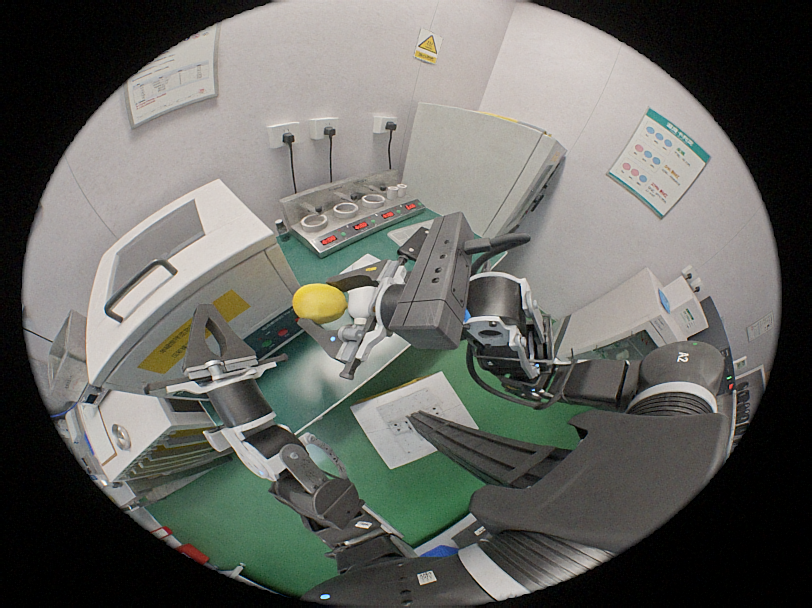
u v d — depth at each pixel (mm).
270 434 132
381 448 532
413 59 271
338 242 617
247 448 102
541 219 1083
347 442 855
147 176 164
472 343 197
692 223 289
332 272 591
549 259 1239
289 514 445
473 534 329
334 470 732
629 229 670
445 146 605
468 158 596
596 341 797
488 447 184
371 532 92
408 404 633
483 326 142
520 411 1049
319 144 494
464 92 546
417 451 537
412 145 681
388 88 392
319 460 757
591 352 1084
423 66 320
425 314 91
